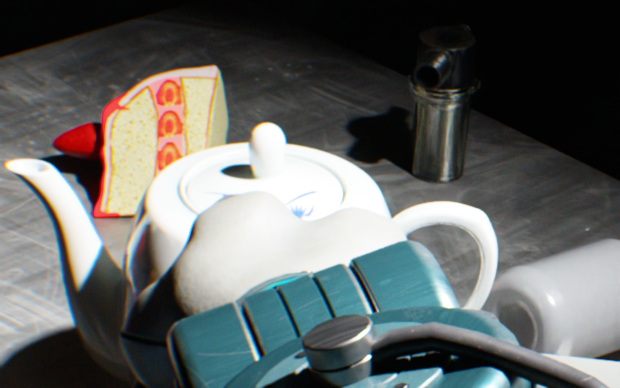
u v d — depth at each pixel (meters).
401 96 1.282
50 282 1.028
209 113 1.118
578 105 3.271
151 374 0.590
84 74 1.259
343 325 0.379
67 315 1.001
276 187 0.840
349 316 0.383
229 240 0.583
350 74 1.304
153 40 1.319
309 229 0.595
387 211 0.865
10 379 0.944
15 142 1.165
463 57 1.136
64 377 0.951
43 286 1.023
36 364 0.958
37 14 3.362
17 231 1.071
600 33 3.563
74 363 0.963
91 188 1.124
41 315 0.998
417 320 0.401
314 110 1.249
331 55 1.329
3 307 1.001
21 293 1.015
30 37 3.274
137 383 0.613
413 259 0.452
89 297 0.872
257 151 0.833
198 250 0.582
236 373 0.432
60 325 0.992
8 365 0.955
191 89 1.122
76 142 1.117
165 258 0.817
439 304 0.442
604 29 3.582
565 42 3.507
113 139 1.106
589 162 3.083
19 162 0.856
